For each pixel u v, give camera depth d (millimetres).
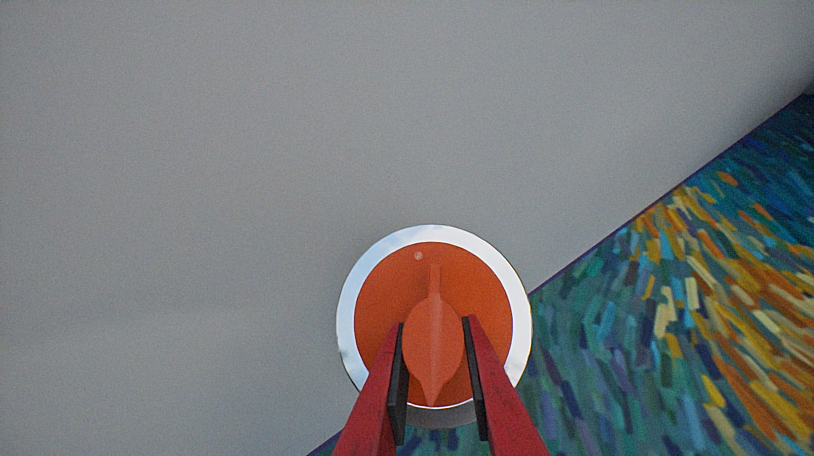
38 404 148
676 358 358
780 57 418
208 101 114
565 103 228
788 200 464
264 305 187
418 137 175
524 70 188
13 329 124
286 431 296
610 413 335
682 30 253
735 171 514
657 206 495
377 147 164
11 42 84
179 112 112
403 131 167
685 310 389
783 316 368
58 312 129
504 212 272
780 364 339
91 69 94
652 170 411
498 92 187
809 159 506
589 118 257
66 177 106
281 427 286
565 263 445
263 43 113
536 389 361
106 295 135
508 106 198
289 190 152
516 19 164
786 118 572
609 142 300
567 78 213
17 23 82
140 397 178
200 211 136
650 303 402
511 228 297
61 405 155
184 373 185
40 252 114
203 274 154
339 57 129
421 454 339
